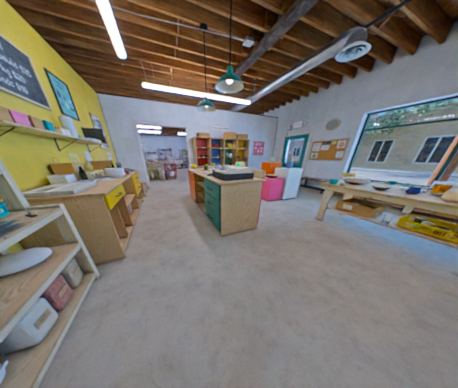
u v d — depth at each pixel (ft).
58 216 2.806
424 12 5.756
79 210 3.601
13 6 5.685
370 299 3.274
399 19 6.491
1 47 3.772
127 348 2.429
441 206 3.916
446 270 4.115
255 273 3.989
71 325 2.755
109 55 8.309
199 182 8.423
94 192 3.654
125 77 10.169
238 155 16.649
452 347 2.454
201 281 3.729
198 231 6.197
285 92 13.206
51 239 3.605
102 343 2.492
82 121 7.519
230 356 2.336
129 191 7.648
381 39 7.591
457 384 2.056
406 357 2.330
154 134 33.061
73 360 2.285
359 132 10.549
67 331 2.661
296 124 14.632
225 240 5.543
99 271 4.041
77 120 6.987
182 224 6.824
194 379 2.094
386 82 8.828
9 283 2.208
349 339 2.557
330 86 11.540
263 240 5.550
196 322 2.811
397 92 8.503
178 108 12.657
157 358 2.310
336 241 5.500
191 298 3.284
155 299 3.258
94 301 3.210
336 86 11.177
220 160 15.913
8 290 2.094
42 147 4.582
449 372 2.170
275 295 3.361
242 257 4.617
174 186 15.285
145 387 2.021
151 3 5.295
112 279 3.781
